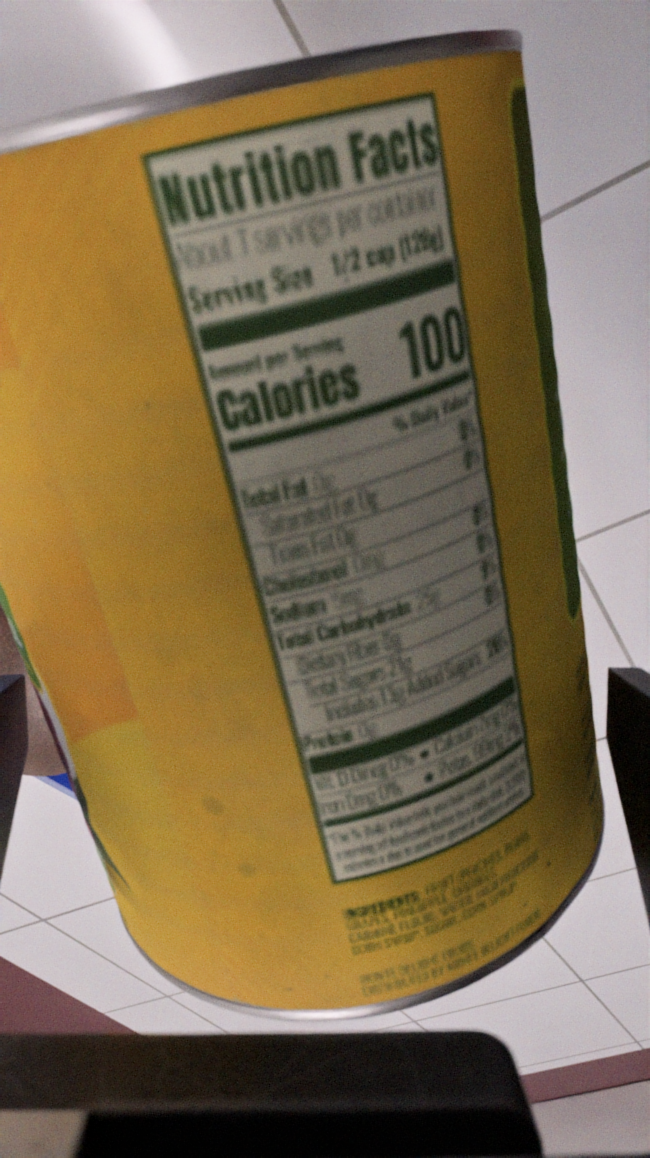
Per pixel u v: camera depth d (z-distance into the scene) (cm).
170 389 8.2
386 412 8.7
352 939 10.8
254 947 11.1
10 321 8.3
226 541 8.8
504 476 9.7
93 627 9.7
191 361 8.1
